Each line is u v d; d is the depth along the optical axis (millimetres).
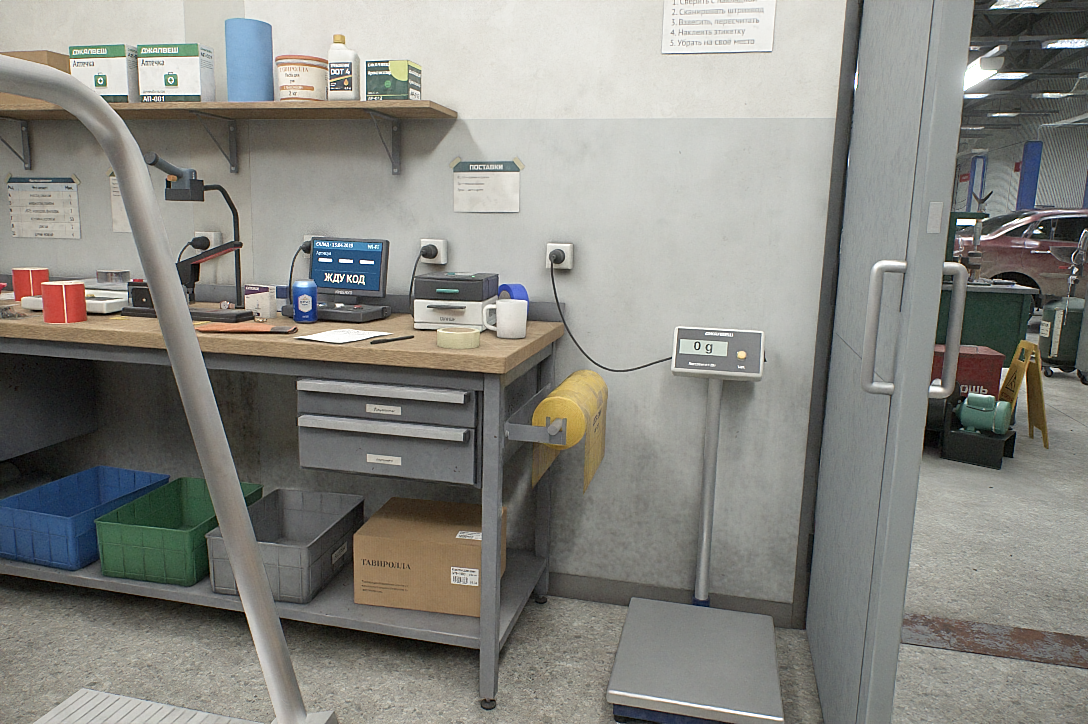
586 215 2327
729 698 1855
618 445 2418
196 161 2602
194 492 2600
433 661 2151
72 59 2397
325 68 2287
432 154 2408
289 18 2446
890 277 1483
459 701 1976
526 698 1996
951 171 1271
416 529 2142
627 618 2219
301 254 2567
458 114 2369
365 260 2334
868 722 1450
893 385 1404
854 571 1641
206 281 2667
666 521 2421
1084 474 3997
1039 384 4442
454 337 1835
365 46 2403
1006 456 4266
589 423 1920
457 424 1839
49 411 2575
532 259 2387
